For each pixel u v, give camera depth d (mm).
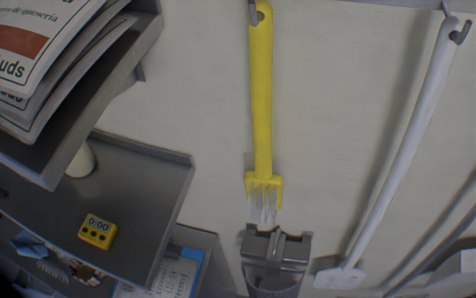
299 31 521
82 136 335
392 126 585
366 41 512
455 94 535
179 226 905
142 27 498
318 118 598
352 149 626
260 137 503
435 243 807
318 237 830
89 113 352
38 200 547
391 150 615
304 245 790
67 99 356
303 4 500
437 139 588
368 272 956
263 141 507
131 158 710
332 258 904
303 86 568
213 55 566
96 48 411
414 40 500
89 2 382
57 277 626
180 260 794
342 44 520
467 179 640
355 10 492
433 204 696
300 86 569
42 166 267
